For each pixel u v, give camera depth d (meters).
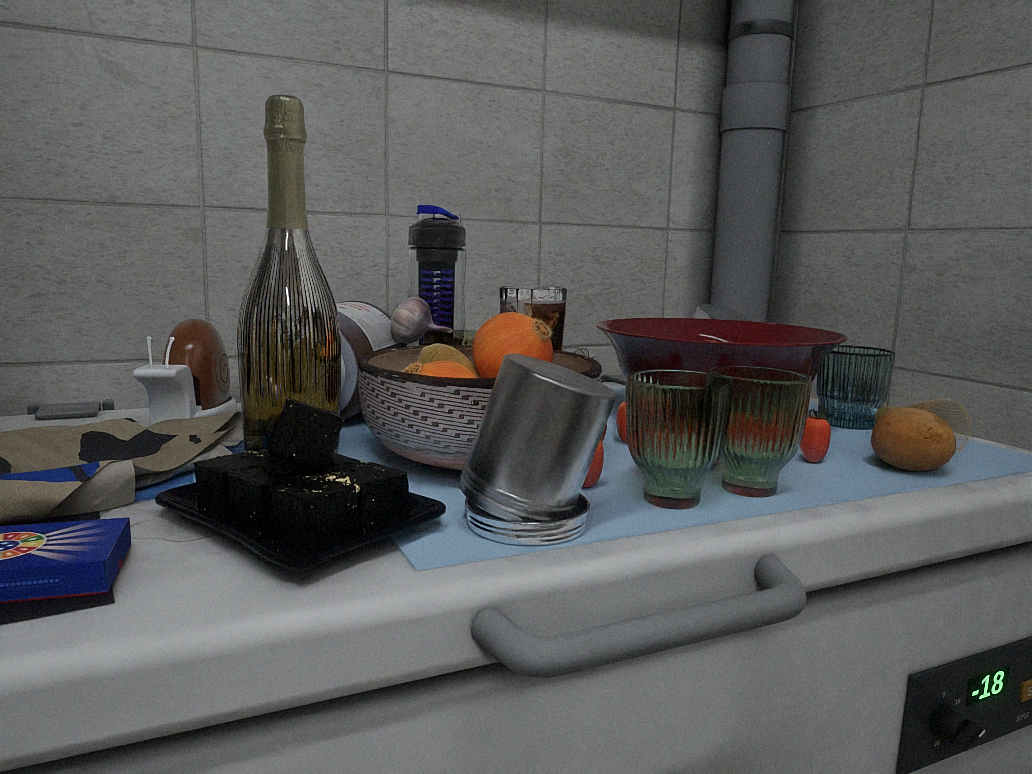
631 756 0.531
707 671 0.549
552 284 1.222
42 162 0.902
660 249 1.299
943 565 0.665
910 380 1.086
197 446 0.659
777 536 0.545
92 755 0.389
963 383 1.014
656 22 1.221
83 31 0.897
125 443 0.692
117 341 0.969
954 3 0.998
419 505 0.534
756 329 0.966
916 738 0.666
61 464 0.622
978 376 0.994
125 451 0.677
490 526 0.503
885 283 1.116
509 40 1.122
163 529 0.514
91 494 0.534
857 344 1.167
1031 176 0.921
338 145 1.044
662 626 0.444
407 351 0.745
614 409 0.944
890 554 0.596
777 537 0.544
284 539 0.474
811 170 1.232
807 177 1.241
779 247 1.305
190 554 0.474
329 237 1.060
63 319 0.939
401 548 0.488
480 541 0.504
